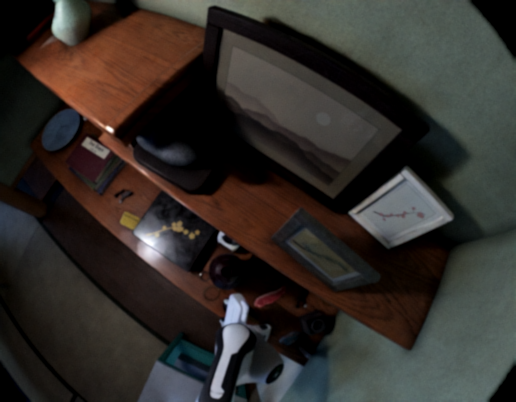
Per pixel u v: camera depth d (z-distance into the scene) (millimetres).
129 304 1302
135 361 1212
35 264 1256
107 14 429
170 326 1303
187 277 906
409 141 297
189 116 540
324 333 907
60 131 987
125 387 1149
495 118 227
